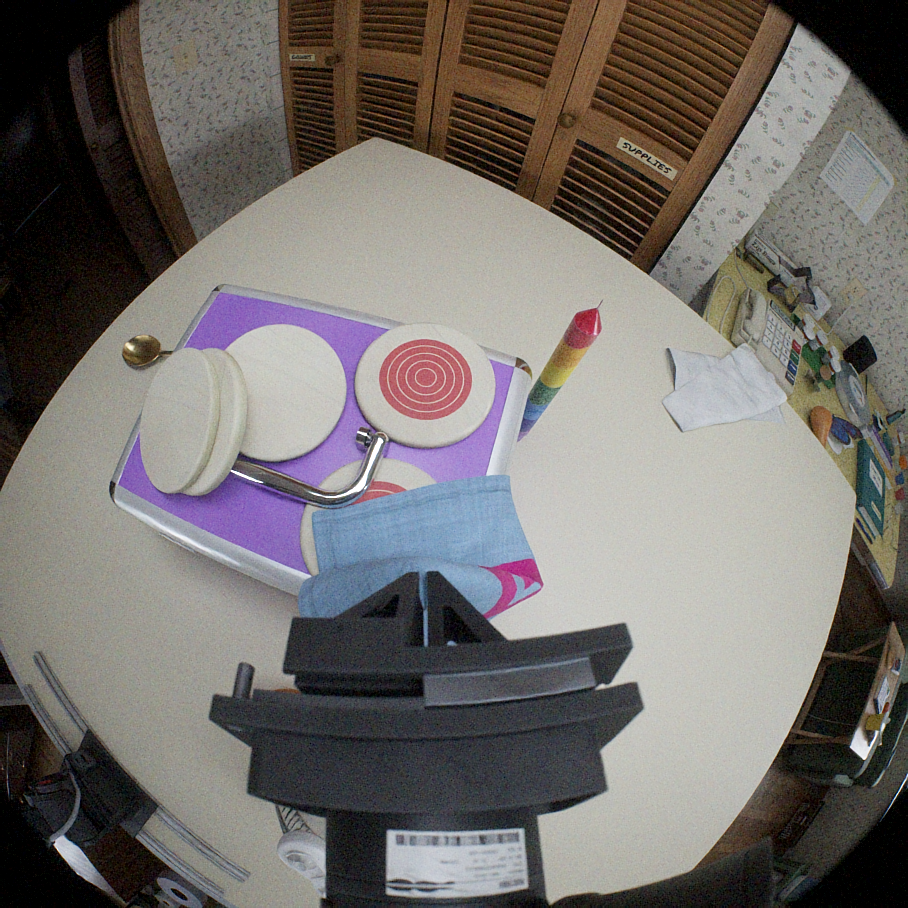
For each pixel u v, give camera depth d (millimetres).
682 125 427
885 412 837
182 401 231
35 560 346
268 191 1151
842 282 753
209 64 510
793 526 507
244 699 78
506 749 73
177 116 595
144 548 392
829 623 457
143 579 380
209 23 354
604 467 495
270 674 372
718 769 367
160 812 253
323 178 629
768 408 549
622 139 521
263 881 253
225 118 743
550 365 337
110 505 400
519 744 74
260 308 309
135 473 251
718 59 250
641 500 486
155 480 236
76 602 347
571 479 484
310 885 266
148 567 386
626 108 467
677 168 502
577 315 281
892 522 679
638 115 466
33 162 1186
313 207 596
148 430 245
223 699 77
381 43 537
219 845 266
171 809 273
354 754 72
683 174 503
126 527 395
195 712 339
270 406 261
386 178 640
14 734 421
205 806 290
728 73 268
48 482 388
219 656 369
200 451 219
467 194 643
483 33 444
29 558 343
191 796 291
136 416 442
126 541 390
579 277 600
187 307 505
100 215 1414
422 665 88
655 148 496
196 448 221
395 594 128
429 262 571
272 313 308
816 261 793
